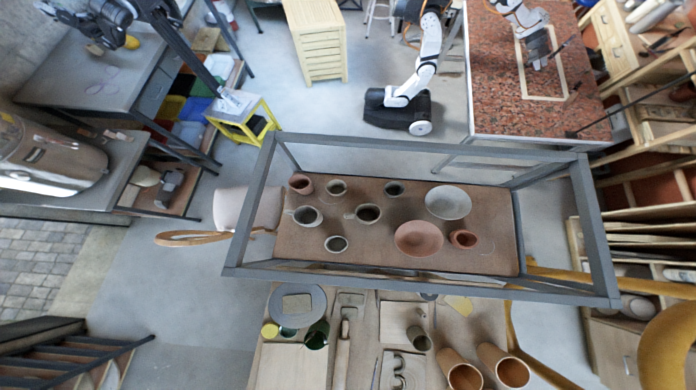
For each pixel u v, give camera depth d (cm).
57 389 106.5
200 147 171.4
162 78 129.0
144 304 154.6
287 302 75.6
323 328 76.3
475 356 80.8
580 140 120.0
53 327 135.1
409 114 189.6
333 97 215.8
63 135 96.8
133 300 155.3
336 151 196.1
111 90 110.4
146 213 128.5
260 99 157.4
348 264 66.0
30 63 112.4
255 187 46.7
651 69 128.1
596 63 187.0
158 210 154.6
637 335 119.6
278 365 78.3
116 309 153.4
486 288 40.7
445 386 77.8
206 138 174.1
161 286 158.5
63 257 164.3
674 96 134.8
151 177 154.7
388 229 68.4
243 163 191.3
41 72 113.8
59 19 88.6
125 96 109.3
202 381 140.5
